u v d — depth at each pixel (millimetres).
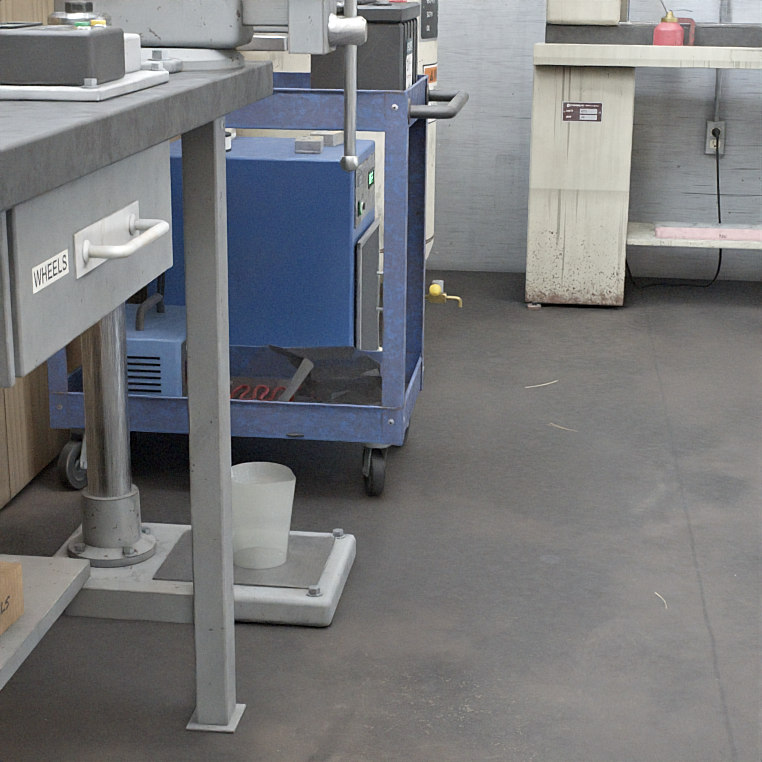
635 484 3045
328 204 3334
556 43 4469
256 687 2178
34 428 3000
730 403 3615
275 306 3412
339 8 2230
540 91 4424
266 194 3345
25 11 2846
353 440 2874
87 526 2494
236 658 2268
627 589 2533
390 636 2348
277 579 2425
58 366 2906
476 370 3884
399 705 2130
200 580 2002
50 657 2264
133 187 1427
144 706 2118
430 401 3606
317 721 2082
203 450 1951
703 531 2796
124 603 2039
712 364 3966
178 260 3412
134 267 1442
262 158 3327
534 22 4887
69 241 1249
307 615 2365
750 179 4935
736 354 4071
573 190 4491
